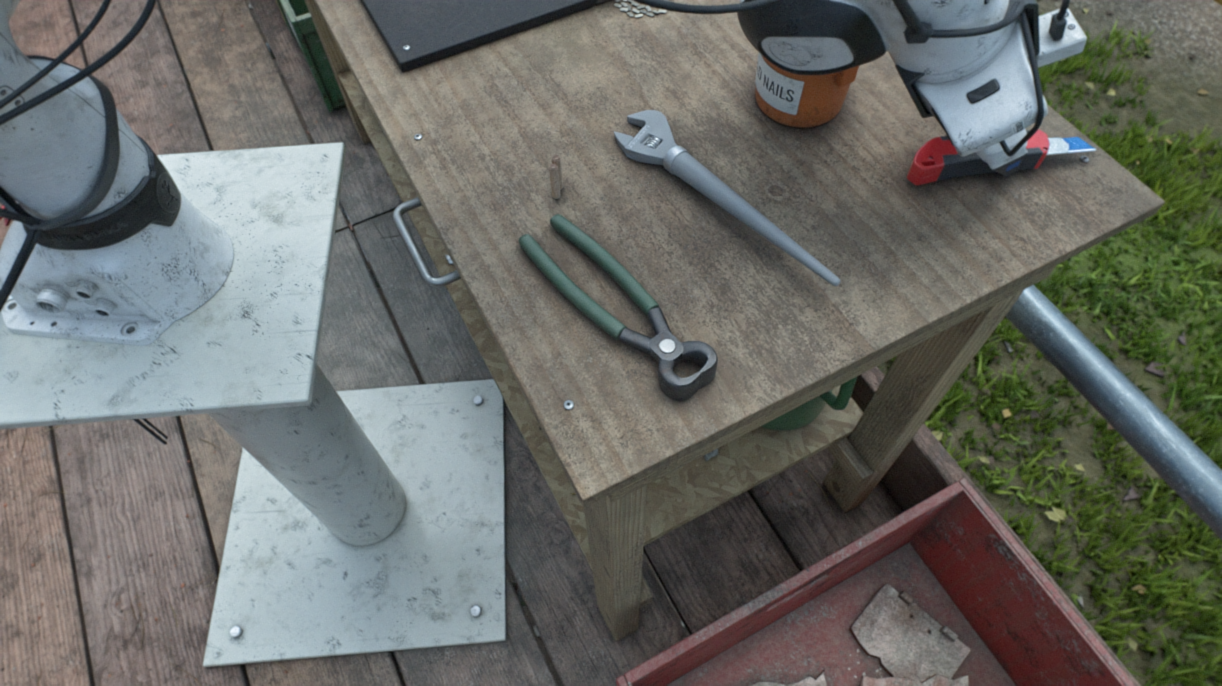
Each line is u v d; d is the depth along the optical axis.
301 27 1.792
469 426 1.524
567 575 1.380
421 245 1.781
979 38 0.532
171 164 0.887
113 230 0.677
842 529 1.415
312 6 1.623
